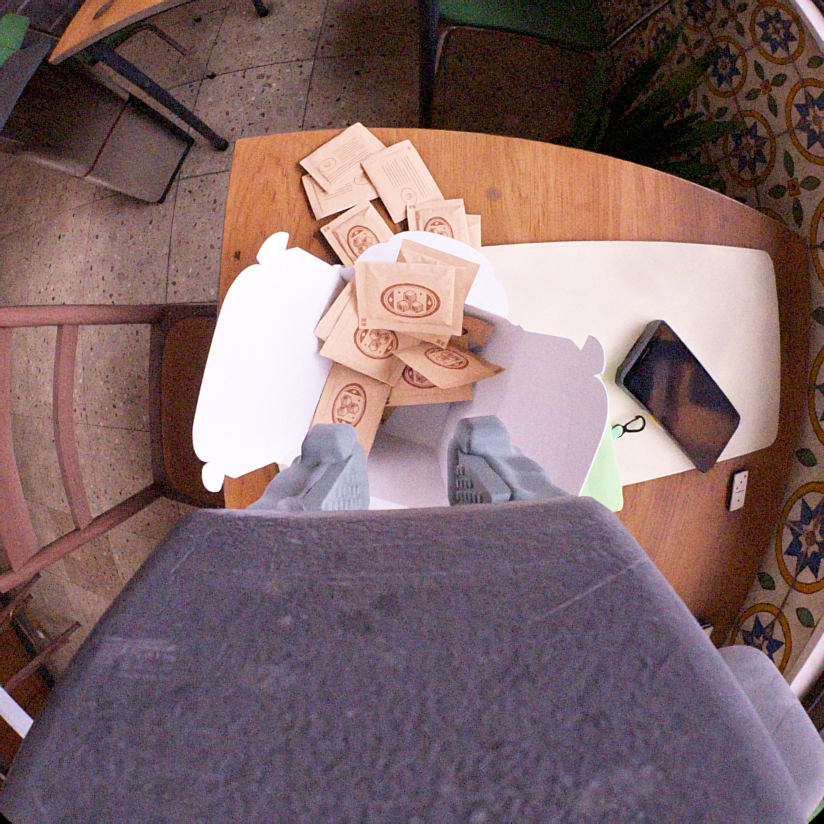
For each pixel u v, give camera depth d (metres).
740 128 0.343
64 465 0.458
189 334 0.635
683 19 0.410
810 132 0.246
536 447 0.210
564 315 0.341
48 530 1.263
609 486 0.344
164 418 0.666
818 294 0.336
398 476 0.303
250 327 0.183
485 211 0.330
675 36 0.306
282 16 0.872
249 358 0.192
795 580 0.343
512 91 0.937
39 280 1.055
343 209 0.327
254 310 0.181
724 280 0.327
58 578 1.318
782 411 0.357
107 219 1.019
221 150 0.976
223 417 0.185
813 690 0.255
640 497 0.378
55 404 0.440
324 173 0.316
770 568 0.407
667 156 0.422
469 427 0.121
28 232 1.013
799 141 0.281
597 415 0.171
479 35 0.892
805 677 0.248
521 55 0.905
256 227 0.335
